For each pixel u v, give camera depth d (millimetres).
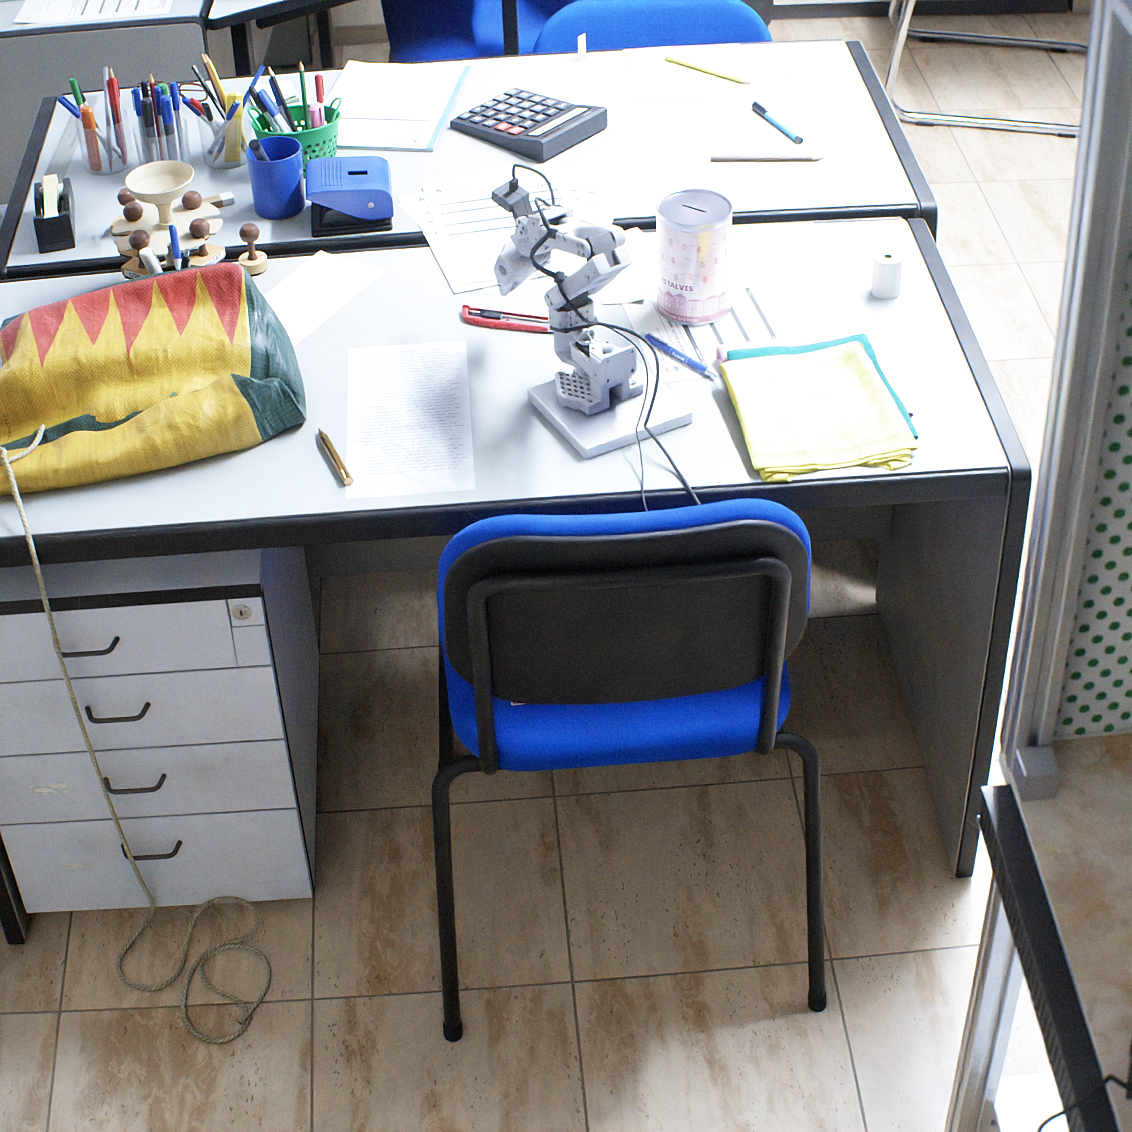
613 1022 2720
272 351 2553
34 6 3641
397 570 3162
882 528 3179
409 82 3277
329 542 2414
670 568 2211
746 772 3081
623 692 2389
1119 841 1884
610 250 2393
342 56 5094
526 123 3103
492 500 2409
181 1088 2647
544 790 3066
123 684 2553
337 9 5037
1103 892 1835
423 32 4139
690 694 2408
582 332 2509
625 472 2443
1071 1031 1716
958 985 2743
